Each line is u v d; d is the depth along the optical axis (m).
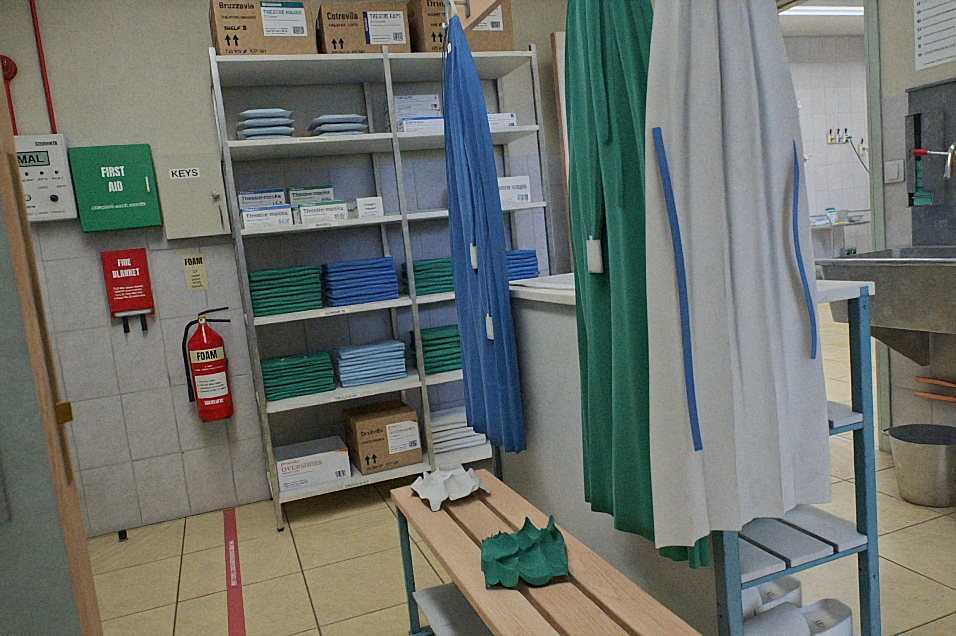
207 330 3.093
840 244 8.786
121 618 2.358
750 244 1.057
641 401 1.191
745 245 1.057
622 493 1.273
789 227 1.079
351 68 3.050
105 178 2.929
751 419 1.092
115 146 2.932
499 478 2.120
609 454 1.338
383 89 3.390
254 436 3.314
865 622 1.281
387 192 3.436
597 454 1.362
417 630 2.075
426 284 3.227
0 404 0.664
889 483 2.797
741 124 1.032
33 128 2.914
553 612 1.300
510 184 3.231
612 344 1.241
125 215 2.965
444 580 2.387
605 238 1.252
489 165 1.738
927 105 2.736
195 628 2.244
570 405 1.624
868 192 8.873
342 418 3.449
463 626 1.851
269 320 2.870
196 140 3.127
